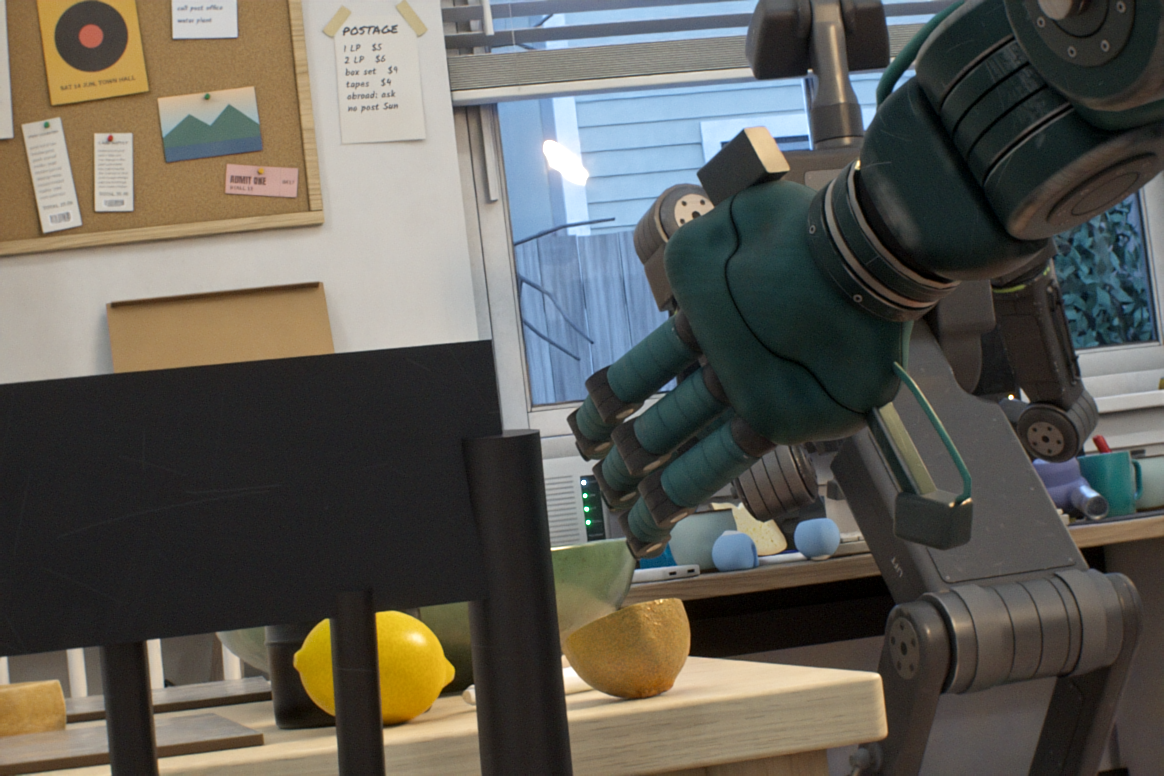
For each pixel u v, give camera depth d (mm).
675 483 970
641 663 1147
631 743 1108
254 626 730
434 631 1336
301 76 3946
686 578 3356
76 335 3861
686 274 951
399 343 3961
